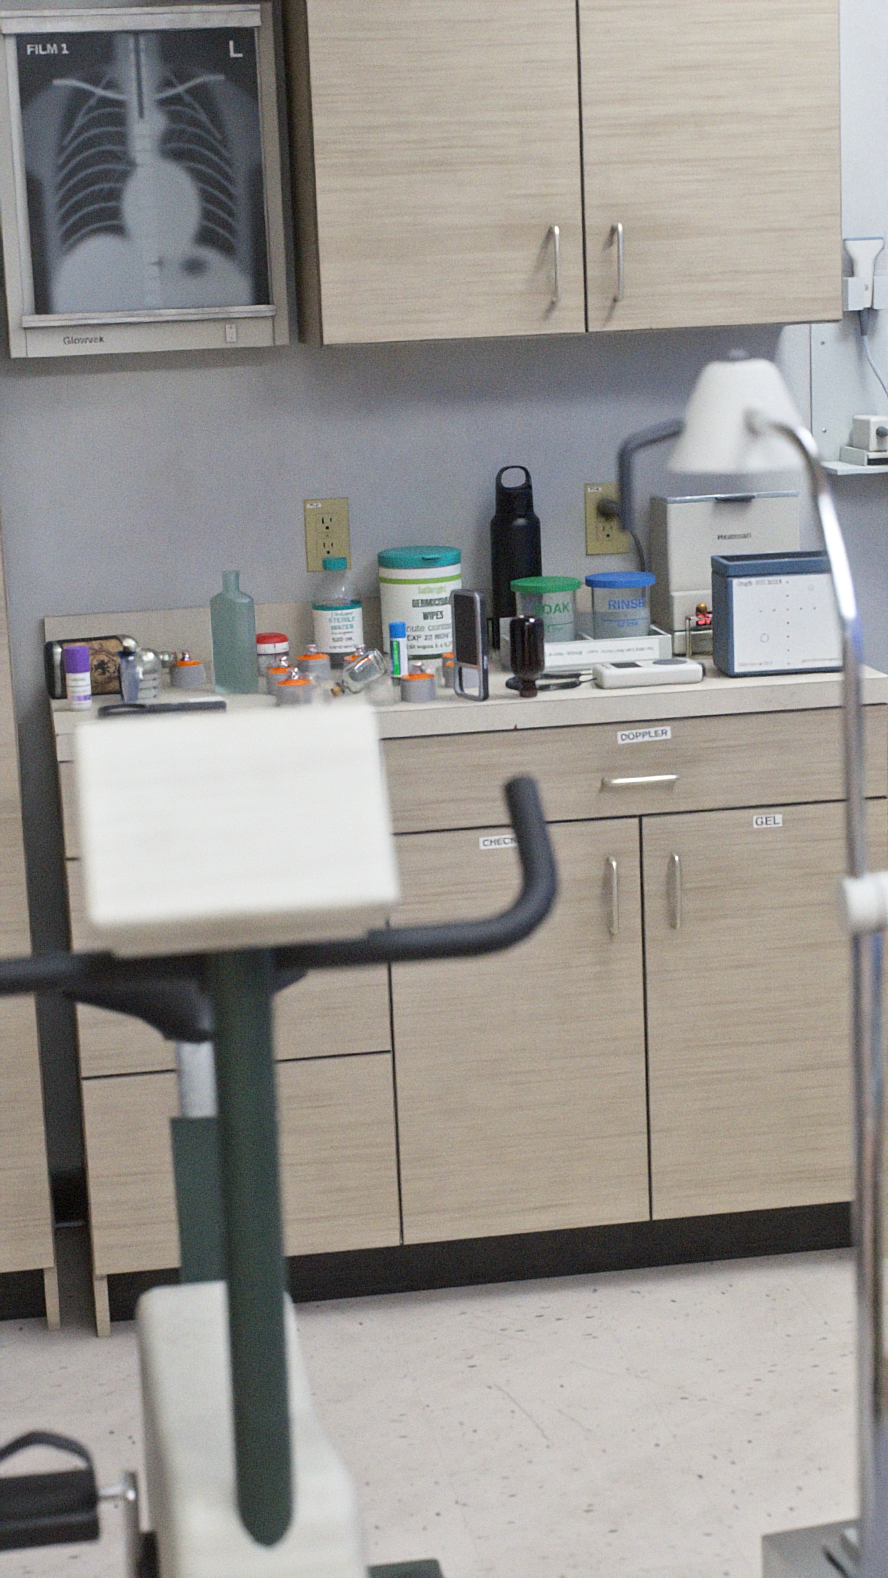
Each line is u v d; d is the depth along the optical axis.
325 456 4.175
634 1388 3.644
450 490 4.216
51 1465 3.488
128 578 4.162
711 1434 3.495
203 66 3.946
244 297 4.011
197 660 4.182
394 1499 3.352
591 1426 3.533
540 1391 3.647
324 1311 3.952
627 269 3.891
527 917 2.003
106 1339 3.885
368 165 3.804
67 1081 4.300
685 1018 3.918
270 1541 2.068
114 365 4.097
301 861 1.879
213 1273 2.625
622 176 3.864
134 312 3.985
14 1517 2.317
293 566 4.200
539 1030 3.886
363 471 4.189
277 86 4.057
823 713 3.863
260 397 4.141
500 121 3.821
